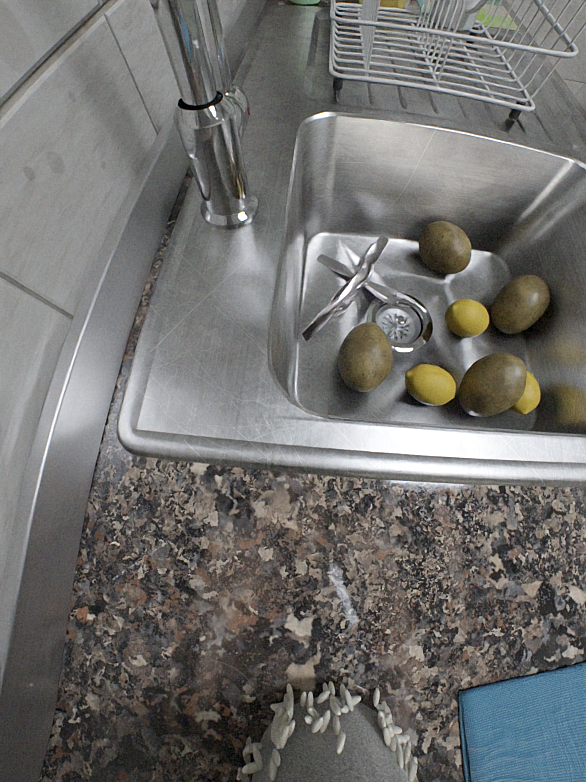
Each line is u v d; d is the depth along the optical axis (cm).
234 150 15.3
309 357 35.6
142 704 11.8
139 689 12.0
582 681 11.6
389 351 29.3
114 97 14.2
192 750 11.2
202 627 13.1
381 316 39.4
